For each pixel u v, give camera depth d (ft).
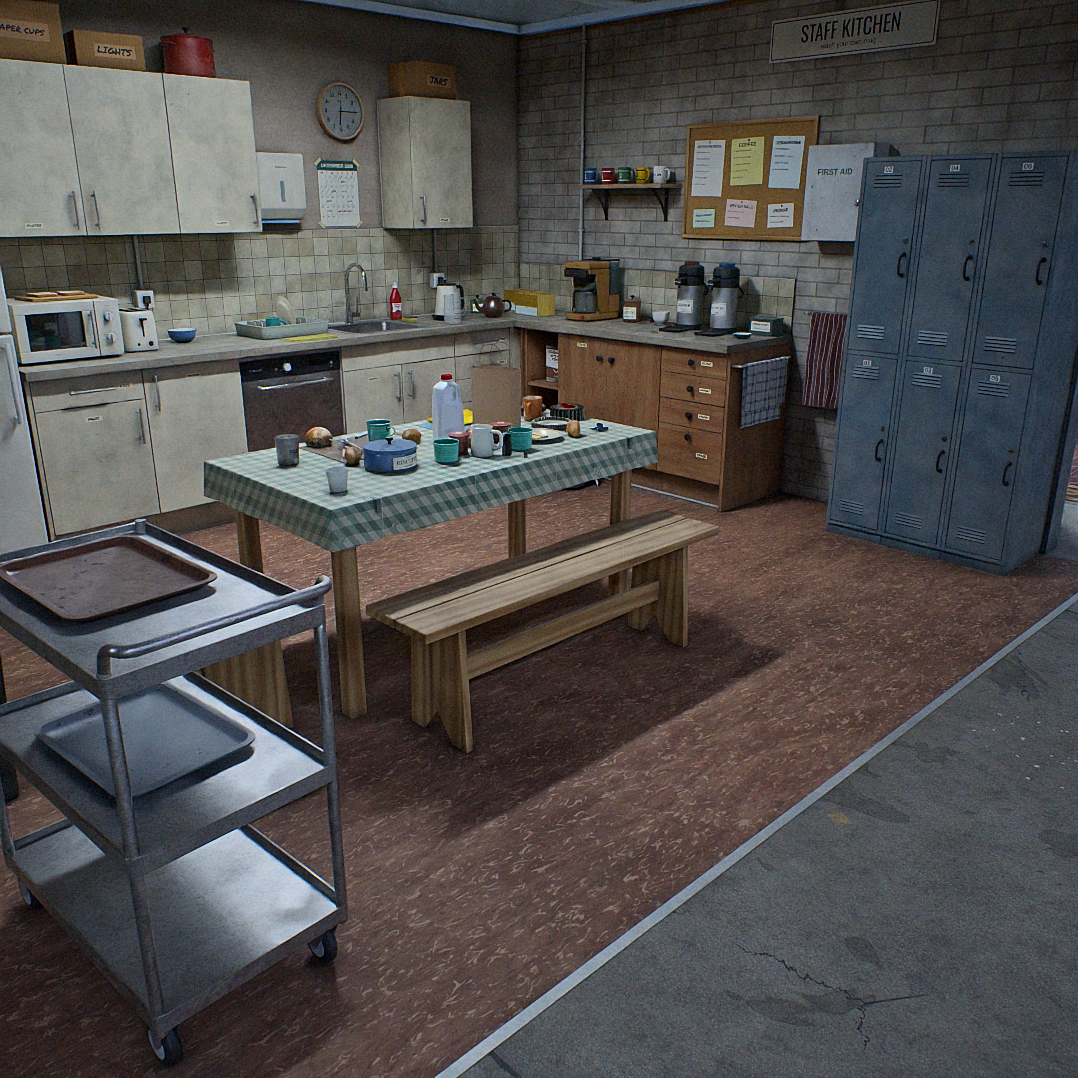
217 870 7.334
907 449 15.089
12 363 13.398
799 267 17.331
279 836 8.528
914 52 15.111
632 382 18.233
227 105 15.793
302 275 18.603
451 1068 6.242
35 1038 6.475
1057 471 14.993
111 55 14.557
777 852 8.325
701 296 18.223
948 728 10.289
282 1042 6.441
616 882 7.951
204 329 17.500
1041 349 13.381
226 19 16.532
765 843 8.441
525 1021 6.599
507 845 8.408
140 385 15.047
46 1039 6.468
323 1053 6.357
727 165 17.853
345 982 6.934
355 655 10.280
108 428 14.859
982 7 14.290
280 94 17.498
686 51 17.987
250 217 16.504
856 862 8.200
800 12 16.270
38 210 14.232
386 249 19.777
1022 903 7.725
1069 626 12.767
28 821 8.738
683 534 11.723
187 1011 6.063
